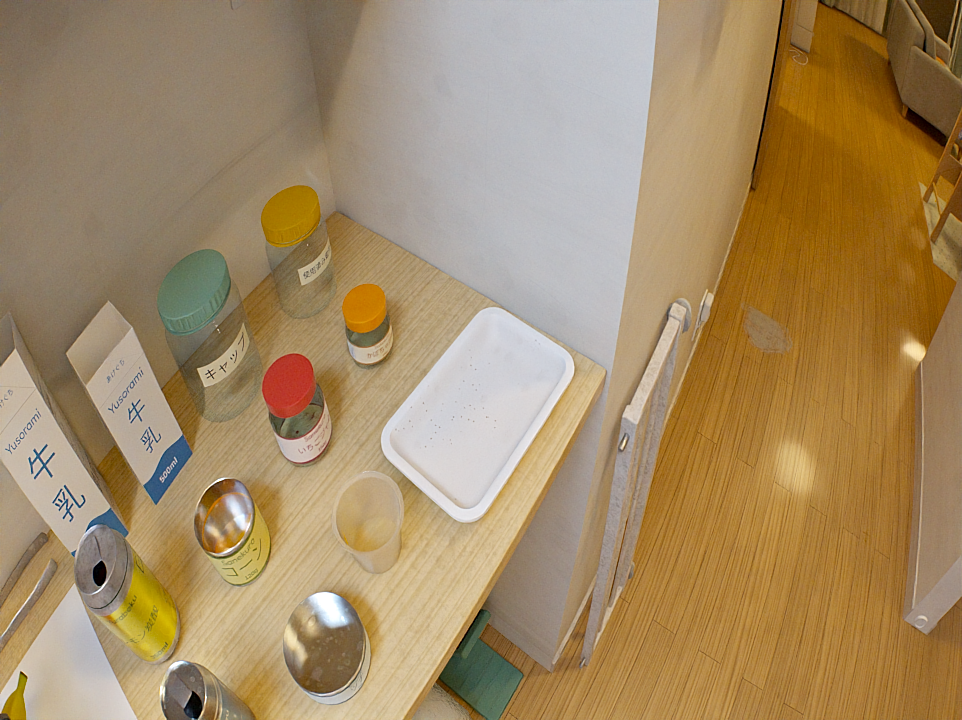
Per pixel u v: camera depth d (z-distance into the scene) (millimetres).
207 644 428
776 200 2338
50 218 406
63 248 431
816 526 1375
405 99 592
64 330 458
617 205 488
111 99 430
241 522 501
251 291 704
